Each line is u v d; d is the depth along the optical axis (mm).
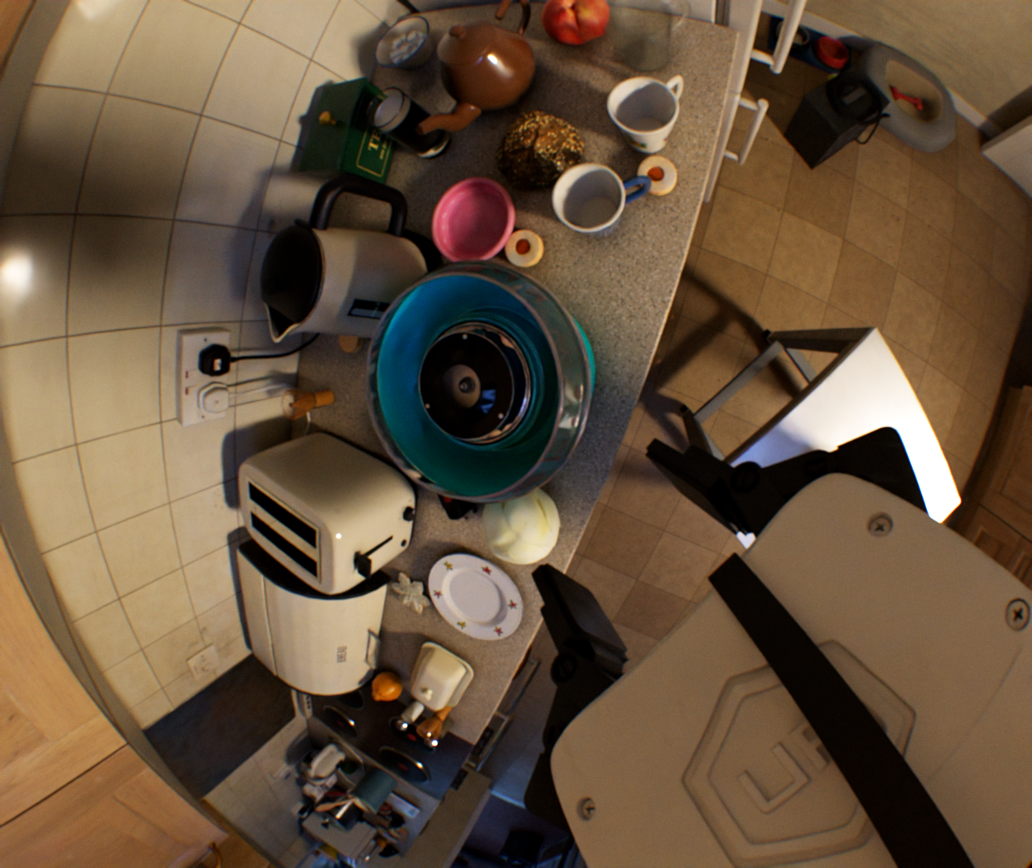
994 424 768
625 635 1559
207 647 625
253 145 410
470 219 504
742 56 371
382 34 473
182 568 545
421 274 504
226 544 647
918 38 387
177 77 244
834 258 985
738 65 397
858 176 863
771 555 67
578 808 58
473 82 379
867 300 964
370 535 530
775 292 1100
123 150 238
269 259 380
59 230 207
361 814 1236
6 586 91
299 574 527
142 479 436
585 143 433
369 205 568
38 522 258
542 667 1763
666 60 361
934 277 815
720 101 354
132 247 316
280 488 496
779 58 353
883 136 761
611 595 1545
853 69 563
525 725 1915
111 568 391
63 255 226
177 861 202
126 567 421
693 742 53
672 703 62
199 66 260
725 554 1335
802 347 802
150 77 211
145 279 353
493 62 354
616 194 397
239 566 628
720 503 109
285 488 494
